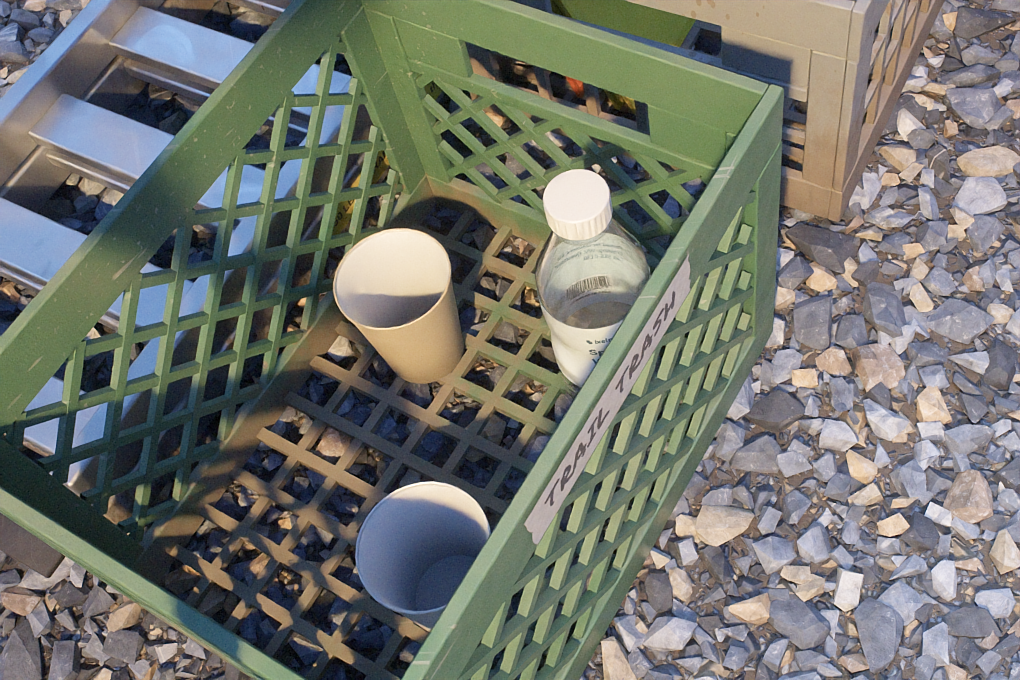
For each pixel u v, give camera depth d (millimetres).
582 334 642
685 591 703
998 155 821
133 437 674
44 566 711
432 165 823
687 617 695
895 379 749
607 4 836
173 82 928
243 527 748
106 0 917
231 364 735
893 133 854
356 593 714
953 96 849
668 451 677
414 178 829
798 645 675
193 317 680
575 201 582
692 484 730
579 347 658
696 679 674
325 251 770
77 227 916
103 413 721
